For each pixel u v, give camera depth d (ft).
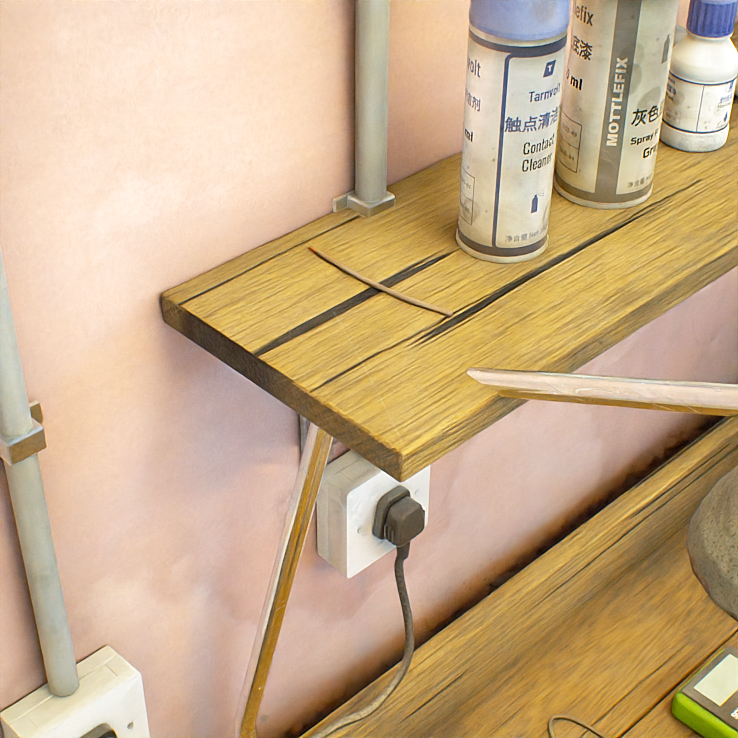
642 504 4.276
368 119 2.715
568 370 2.497
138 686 2.913
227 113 2.526
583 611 4.298
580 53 2.708
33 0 2.130
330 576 3.491
